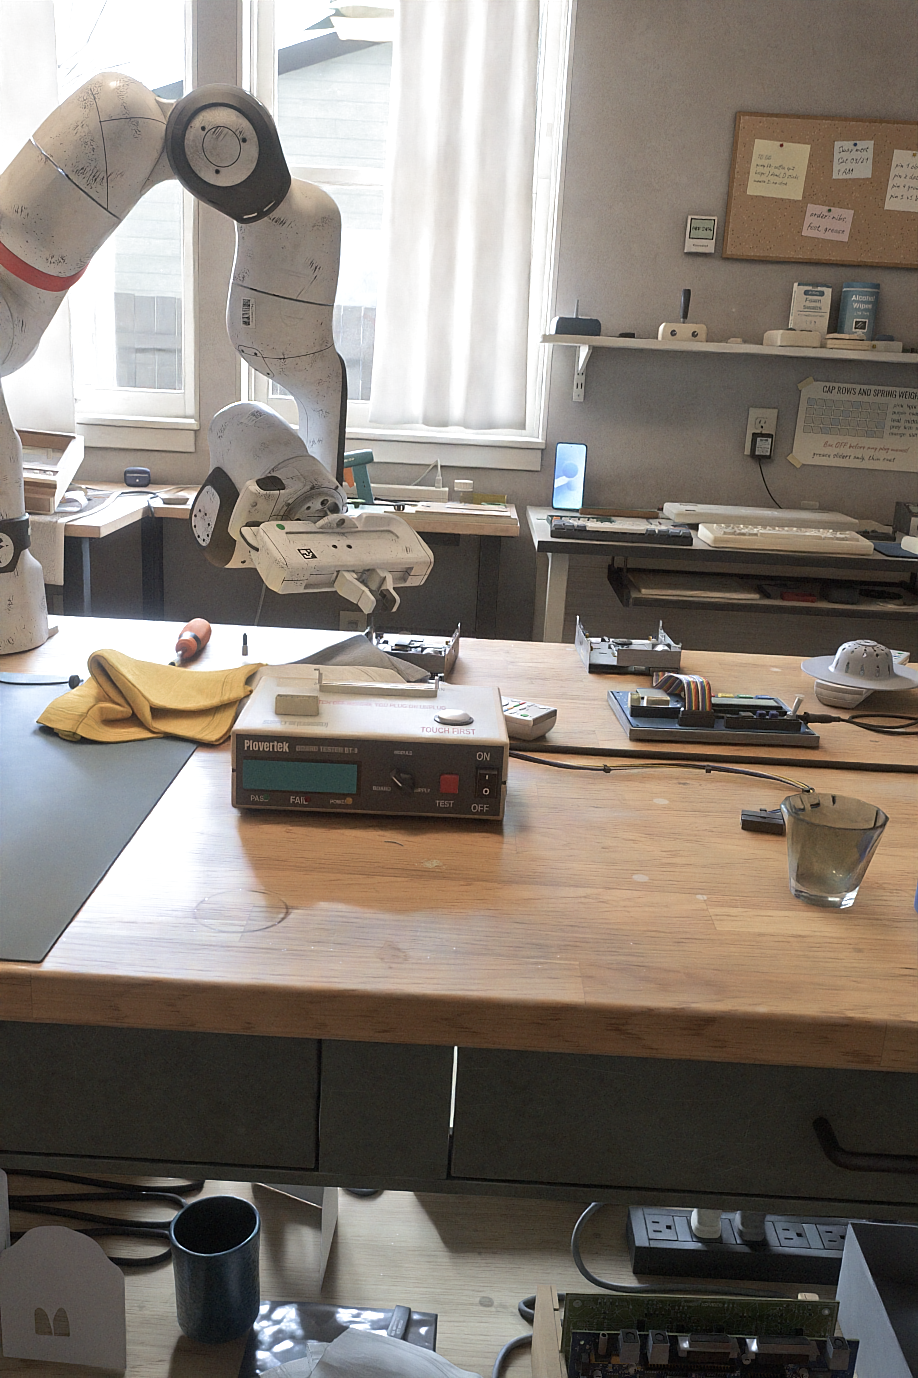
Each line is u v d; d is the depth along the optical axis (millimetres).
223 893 743
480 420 2843
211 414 2979
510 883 780
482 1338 1073
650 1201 705
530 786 959
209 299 2906
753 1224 1159
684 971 678
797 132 2764
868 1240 1104
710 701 1095
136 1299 1096
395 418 2879
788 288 2871
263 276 1203
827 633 3000
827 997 658
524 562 3062
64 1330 1058
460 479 3009
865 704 1254
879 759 1075
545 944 700
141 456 3011
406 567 1256
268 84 2903
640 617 2999
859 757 1077
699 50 2737
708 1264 1154
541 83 2891
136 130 1135
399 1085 688
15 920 691
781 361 2916
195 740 1012
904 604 2529
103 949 667
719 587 2555
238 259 1220
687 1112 689
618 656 1315
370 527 1256
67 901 717
